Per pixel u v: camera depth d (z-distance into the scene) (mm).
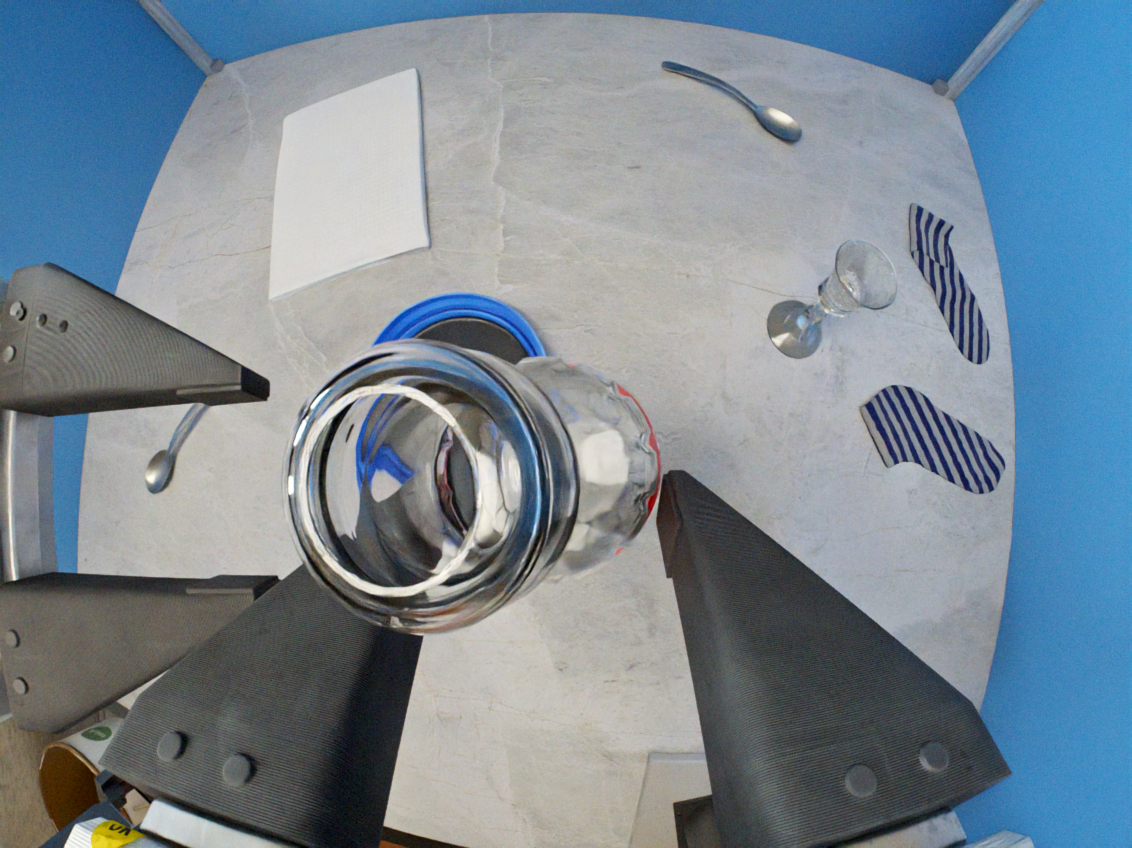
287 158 466
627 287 432
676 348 423
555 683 390
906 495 393
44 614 60
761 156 445
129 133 425
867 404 394
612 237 439
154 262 477
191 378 80
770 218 435
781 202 437
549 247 441
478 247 445
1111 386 259
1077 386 301
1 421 67
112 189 427
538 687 390
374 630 63
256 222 470
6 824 589
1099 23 206
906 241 425
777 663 56
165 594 72
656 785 356
